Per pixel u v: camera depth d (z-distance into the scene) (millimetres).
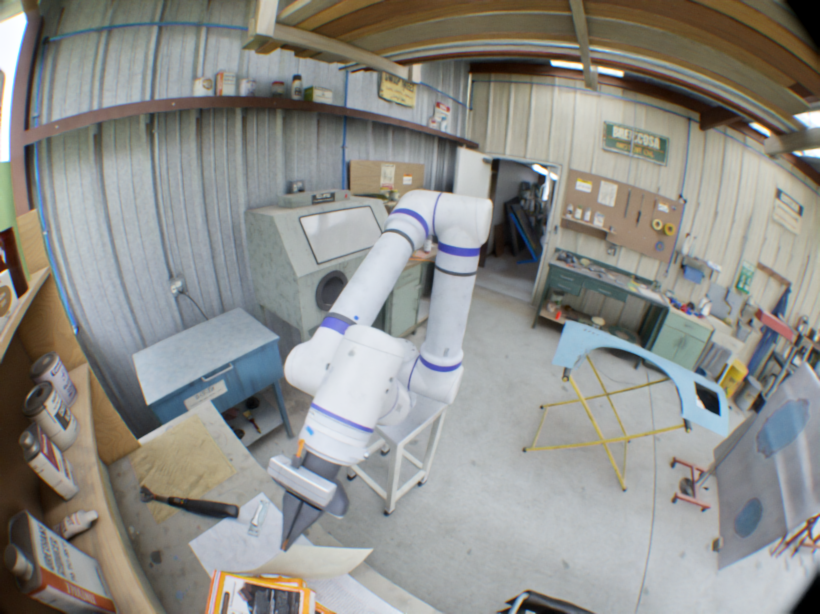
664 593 568
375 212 1941
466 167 3053
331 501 335
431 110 2804
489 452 1848
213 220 1513
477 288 4423
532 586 953
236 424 1711
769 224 1206
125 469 628
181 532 521
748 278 1633
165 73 856
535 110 2877
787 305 1177
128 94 755
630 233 2689
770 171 952
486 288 4435
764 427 752
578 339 1554
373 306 638
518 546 1199
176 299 1455
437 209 769
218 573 296
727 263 1868
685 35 267
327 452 343
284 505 341
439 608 911
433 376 990
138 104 730
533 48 910
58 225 714
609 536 1106
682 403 1057
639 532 1049
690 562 648
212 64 1039
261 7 663
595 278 2680
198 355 1276
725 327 1975
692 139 1690
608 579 845
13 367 250
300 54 1209
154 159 1061
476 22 785
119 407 1238
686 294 2412
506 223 6497
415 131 2734
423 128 2468
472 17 748
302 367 537
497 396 2363
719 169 1569
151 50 698
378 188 2526
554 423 2055
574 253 3279
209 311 1691
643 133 2106
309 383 529
